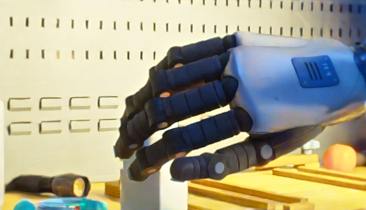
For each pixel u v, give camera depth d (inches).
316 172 53.03
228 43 30.16
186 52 30.33
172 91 29.62
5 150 50.34
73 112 52.73
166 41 56.36
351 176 50.56
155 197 37.63
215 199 43.50
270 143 29.10
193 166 27.92
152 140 37.81
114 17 54.06
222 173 28.38
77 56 52.70
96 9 53.30
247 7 60.08
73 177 46.76
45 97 55.00
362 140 67.18
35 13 51.01
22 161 50.97
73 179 46.62
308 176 50.47
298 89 29.12
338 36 65.19
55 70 51.91
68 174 47.27
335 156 58.68
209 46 30.24
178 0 60.47
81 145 53.15
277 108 28.47
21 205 39.80
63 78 52.23
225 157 28.40
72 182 46.53
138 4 55.01
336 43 30.88
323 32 64.30
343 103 29.56
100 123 53.58
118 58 54.35
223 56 29.48
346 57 30.42
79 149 53.08
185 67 29.65
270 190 44.18
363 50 30.53
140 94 30.12
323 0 64.14
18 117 50.70
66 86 52.37
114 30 54.10
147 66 55.61
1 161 44.45
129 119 30.61
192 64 29.62
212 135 28.20
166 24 59.99
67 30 52.24
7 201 46.87
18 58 50.53
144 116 29.17
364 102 30.20
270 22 61.33
